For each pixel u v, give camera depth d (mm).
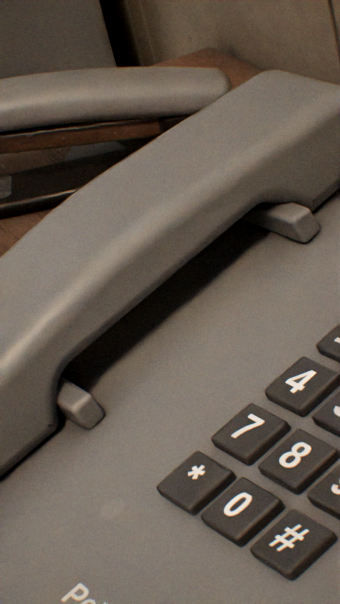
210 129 448
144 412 415
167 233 419
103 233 421
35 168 675
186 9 828
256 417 387
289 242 446
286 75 462
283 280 433
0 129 629
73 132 640
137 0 893
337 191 456
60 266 420
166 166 438
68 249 424
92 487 400
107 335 450
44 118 627
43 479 411
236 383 407
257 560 354
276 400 392
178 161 438
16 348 406
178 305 446
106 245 416
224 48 802
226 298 439
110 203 432
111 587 368
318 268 431
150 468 396
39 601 375
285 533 352
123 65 969
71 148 704
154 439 404
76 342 414
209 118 454
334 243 437
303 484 364
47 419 417
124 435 411
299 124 436
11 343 408
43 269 423
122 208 427
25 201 646
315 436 378
